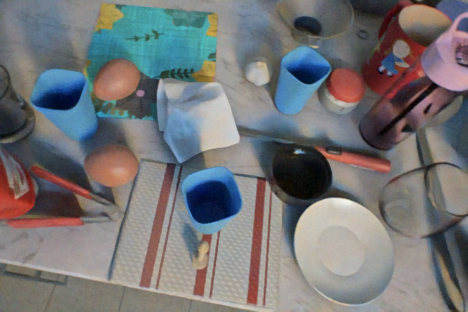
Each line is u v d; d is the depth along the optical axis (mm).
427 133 555
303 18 630
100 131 503
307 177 489
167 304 1174
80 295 1162
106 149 428
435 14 517
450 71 366
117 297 1170
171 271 420
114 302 1162
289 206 476
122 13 614
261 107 548
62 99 469
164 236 439
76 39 578
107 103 524
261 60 532
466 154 540
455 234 479
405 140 544
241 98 553
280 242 451
